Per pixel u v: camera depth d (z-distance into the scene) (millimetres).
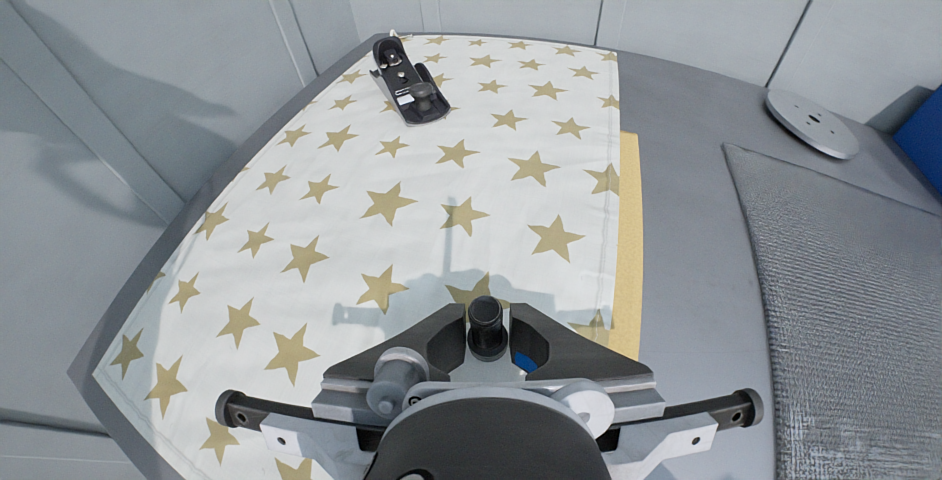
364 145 299
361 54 455
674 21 370
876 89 290
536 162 269
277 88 406
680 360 165
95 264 210
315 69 468
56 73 143
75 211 186
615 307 189
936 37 200
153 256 232
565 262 210
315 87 396
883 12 220
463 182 259
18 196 137
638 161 268
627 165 265
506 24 461
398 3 472
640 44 417
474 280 205
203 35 269
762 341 163
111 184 217
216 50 293
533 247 218
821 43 292
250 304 200
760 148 280
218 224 250
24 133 134
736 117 316
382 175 270
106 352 172
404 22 501
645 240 217
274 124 347
